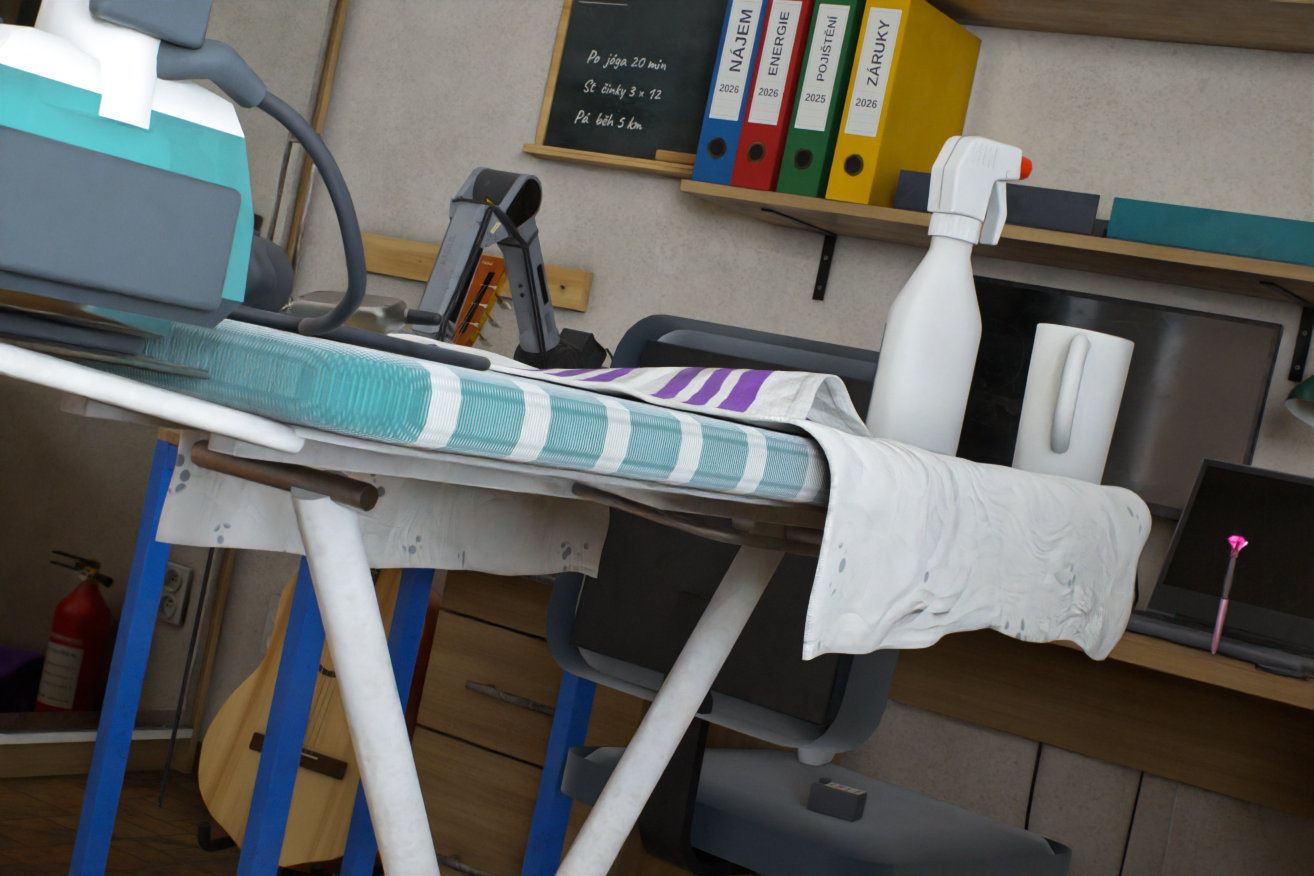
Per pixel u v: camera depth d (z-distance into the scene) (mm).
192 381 684
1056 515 1079
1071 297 3011
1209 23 2957
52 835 3389
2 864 3169
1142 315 2954
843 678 2040
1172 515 2883
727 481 829
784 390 1050
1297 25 2860
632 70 3648
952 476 976
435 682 2964
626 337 2284
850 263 3391
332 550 864
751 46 3192
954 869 2174
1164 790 3027
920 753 3239
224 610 4034
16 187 560
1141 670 2990
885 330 1435
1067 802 3104
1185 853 3001
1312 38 2917
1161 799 3028
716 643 1218
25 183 563
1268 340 2860
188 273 616
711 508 1067
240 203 629
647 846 2185
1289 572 2677
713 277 3530
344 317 679
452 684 2947
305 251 4040
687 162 3510
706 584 2160
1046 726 3059
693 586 2171
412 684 3107
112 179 587
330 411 655
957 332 1428
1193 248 2798
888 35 3061
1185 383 2906
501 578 2919
